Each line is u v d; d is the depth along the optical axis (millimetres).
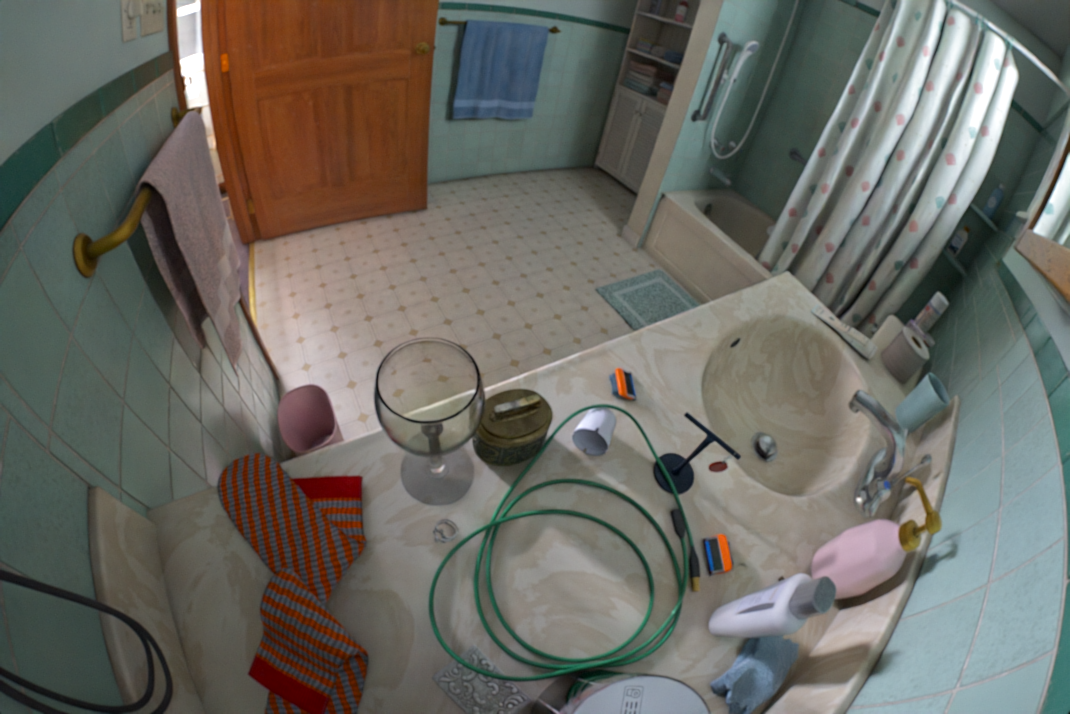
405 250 1910
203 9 794
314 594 254
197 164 476
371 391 1360
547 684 253
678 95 1612
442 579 303
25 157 89
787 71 1627
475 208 2271
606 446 400
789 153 1866
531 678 245
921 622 172
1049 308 236
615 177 2846
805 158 1795
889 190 999
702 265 1950
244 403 796
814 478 512
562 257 2072
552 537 345
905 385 747
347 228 1972
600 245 2216
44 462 119
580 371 481
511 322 1697
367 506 332
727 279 1840
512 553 329
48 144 121
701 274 1975
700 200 2096
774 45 1468
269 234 1795
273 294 1577
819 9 1233
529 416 360
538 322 1723
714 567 334
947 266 1240
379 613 271
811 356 669
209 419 539
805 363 677
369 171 1835
